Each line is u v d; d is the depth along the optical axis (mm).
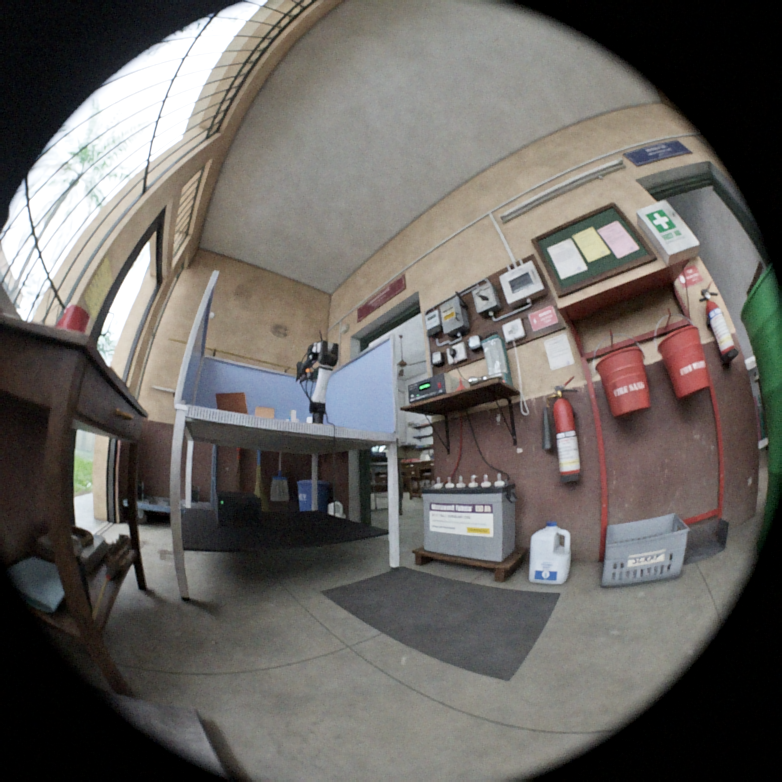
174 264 1709
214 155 1114
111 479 1068
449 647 480
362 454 2626
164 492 1734
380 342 1736
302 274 3242
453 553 1159
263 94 852
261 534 1098
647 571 399
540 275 1278
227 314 2591
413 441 8060
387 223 2484
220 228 2223
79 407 228
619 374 716
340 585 998
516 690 226
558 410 1042
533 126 1064
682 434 558
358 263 3114
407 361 7330
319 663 415
